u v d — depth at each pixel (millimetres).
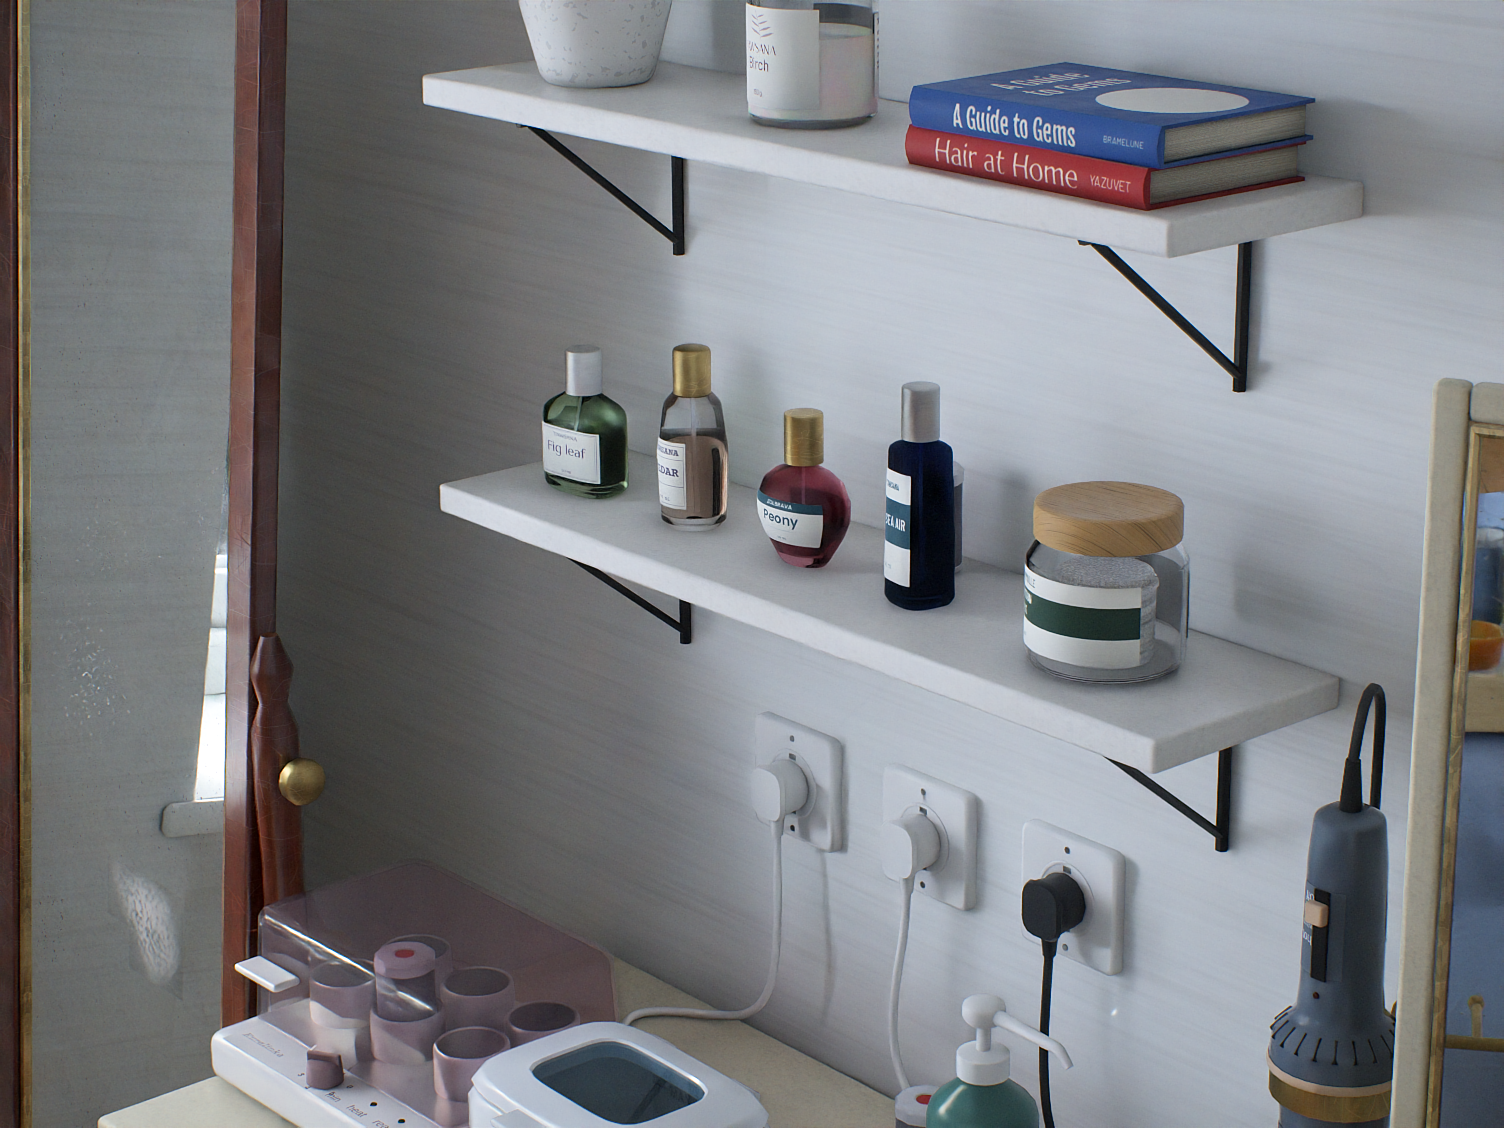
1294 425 1731
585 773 2338
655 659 2239
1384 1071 1659
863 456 2018
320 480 2545
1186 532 1811
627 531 2016
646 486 2115
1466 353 1630
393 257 2393
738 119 1863
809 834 2129
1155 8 1747
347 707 2586
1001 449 1917
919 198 1699
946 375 1941
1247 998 1852
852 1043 2155
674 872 2276
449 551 2418
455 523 2404
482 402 2341
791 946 2186
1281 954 1823
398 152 2358
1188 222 1571
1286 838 1801
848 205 1979
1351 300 1682
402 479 2449
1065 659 1727
